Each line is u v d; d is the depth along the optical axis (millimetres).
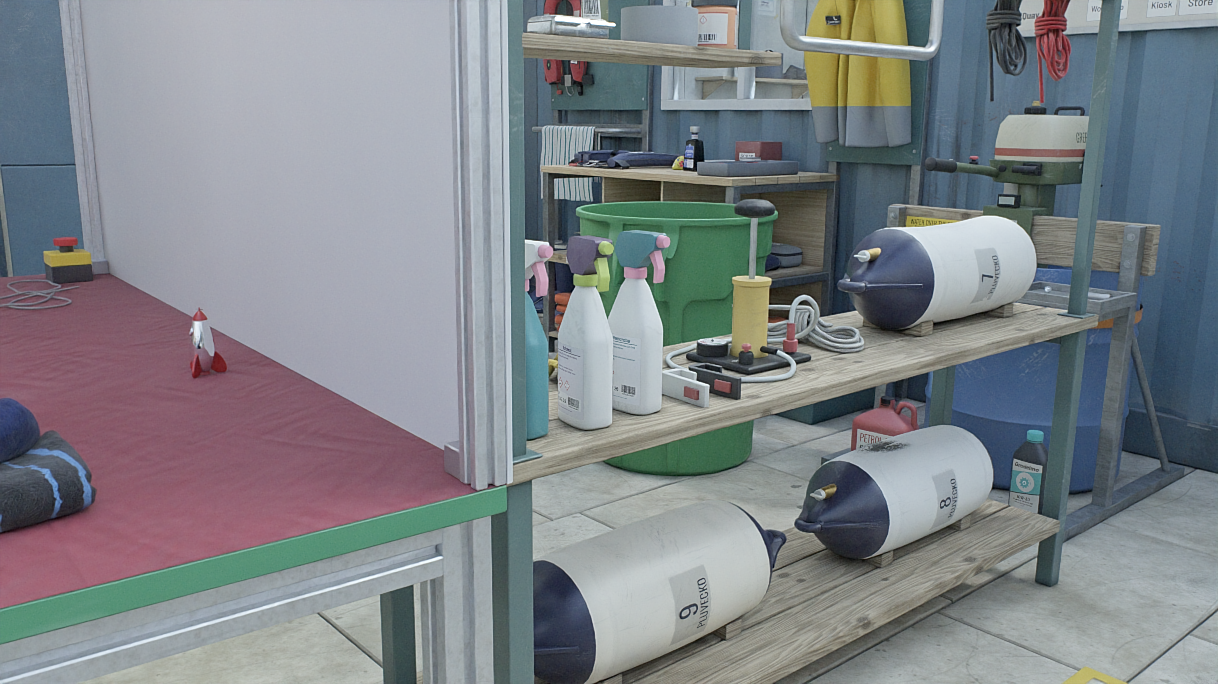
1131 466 3204
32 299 1707
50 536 752
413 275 959
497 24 785
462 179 811
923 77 3680
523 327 1230
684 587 1623
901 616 2215
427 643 902
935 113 3714
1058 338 2267
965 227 2116
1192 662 2038
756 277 1777
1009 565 2475
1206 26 2994
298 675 1955
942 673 1988
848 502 1991
